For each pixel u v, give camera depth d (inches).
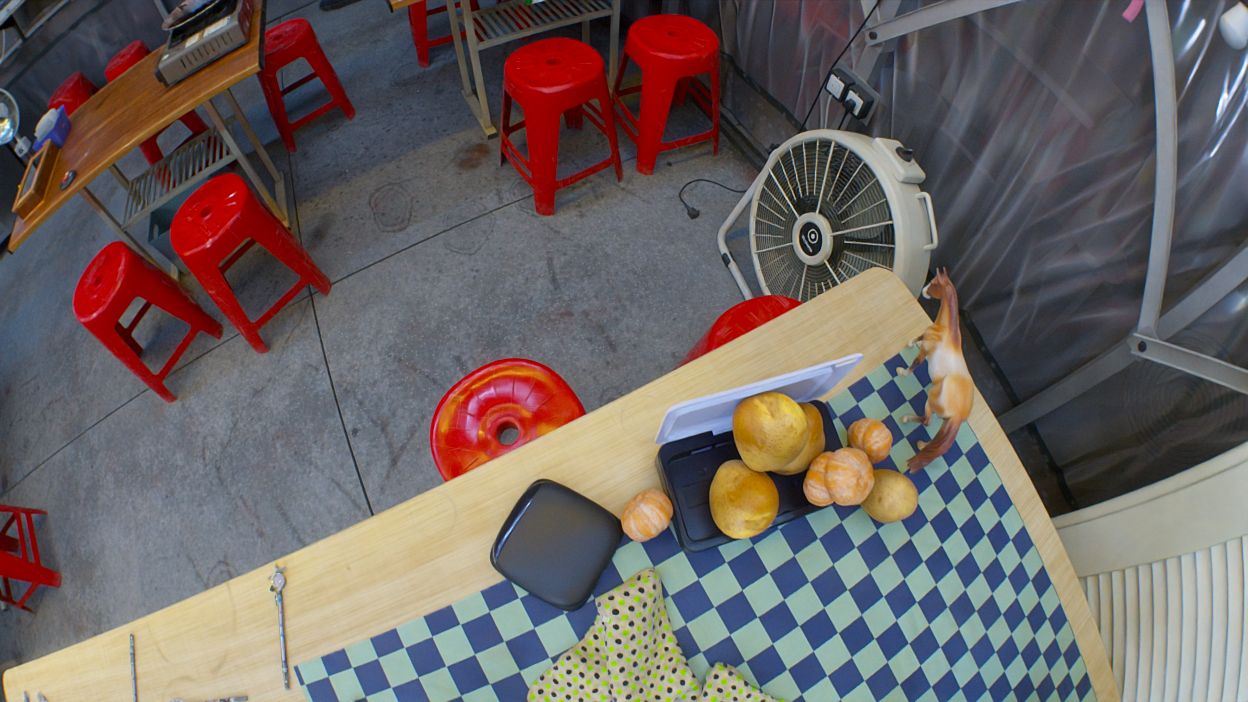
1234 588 10.44
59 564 41.70
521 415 36.17
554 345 58.49
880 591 20.60
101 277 41.86
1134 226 55.53
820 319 26.71
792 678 19.05
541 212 66.04
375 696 18.24
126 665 16.70
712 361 25.53
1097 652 17.69
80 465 48.60
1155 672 14.59
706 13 81.87
